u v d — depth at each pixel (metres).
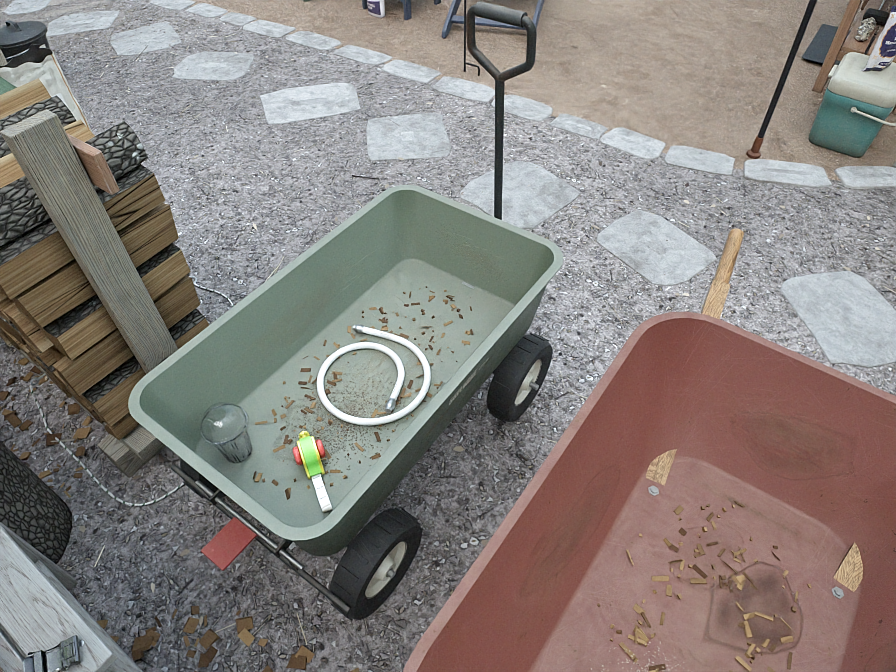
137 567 1.437
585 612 0.975
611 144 2.646
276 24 3.615
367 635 1.332
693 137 2.692
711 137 2.692
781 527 1.063
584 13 3.670
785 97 2.944
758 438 1.082
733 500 1.101
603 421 0.982
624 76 3.095
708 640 0.941
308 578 1.228
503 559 0.814
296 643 1.322
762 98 2.936
